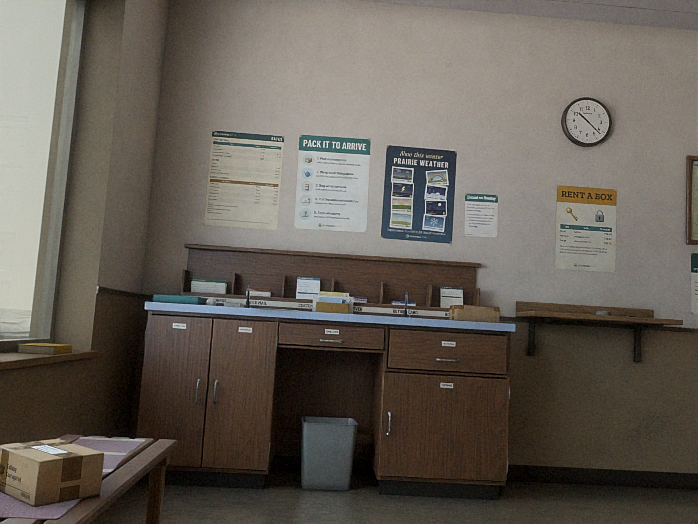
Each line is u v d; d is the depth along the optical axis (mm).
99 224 3145
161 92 4040
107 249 3231
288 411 3884
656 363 4066
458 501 3380
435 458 3391
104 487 1592
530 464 3955
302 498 3257
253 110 4065
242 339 3389
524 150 4150
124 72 3316
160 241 3948
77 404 2955
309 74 4111
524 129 4163
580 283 4086
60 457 1451
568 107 4155
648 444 4012
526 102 4182
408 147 4102
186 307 3362
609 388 4032
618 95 4226
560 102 4197
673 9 4058
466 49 4192
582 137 4149
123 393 3668
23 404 2398
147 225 3943
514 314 4040
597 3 4041
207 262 3942
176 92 4046
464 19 4212
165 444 2176
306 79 4106
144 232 3886
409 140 4109
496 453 3413
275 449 3857
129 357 3741
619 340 4066
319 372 3918
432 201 4077
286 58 4111
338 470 3458
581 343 4049
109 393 3413
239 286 3939
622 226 4140
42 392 2561
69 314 3094
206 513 2908
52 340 3062
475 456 3405
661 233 4152
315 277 3974
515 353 4016
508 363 3484
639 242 4137
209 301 3485
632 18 4200
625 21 4244
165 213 3967
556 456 3969
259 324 3403
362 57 4143
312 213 4022
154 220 3959
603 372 4039
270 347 3394
